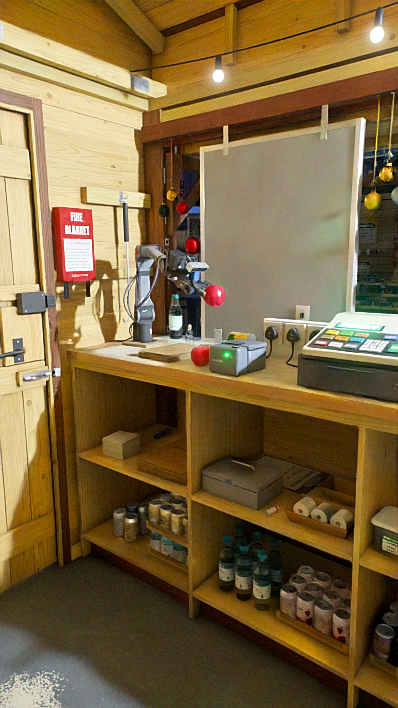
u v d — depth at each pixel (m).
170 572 2.065
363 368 1.386
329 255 1.899
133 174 2.437
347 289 1.875
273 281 2.066
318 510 1.647
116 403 2.431
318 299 1.954
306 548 2.329
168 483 1.969
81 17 2.144
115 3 2.146
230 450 2.053
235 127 2.122
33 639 1.884
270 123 2.027
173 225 2.456
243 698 1.630
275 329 1.947
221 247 2.201
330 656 1.642
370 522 1.532
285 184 1.967
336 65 1.862
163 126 2.293
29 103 1.929
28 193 2.011
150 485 2.696
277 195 1.995
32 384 2.096
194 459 1.865
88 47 2.186
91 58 2.071
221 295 1.745
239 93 2.100
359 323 1.589
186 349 2.033
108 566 2.304
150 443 2.387
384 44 1.726
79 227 2.113
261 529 2.337
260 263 2.091
